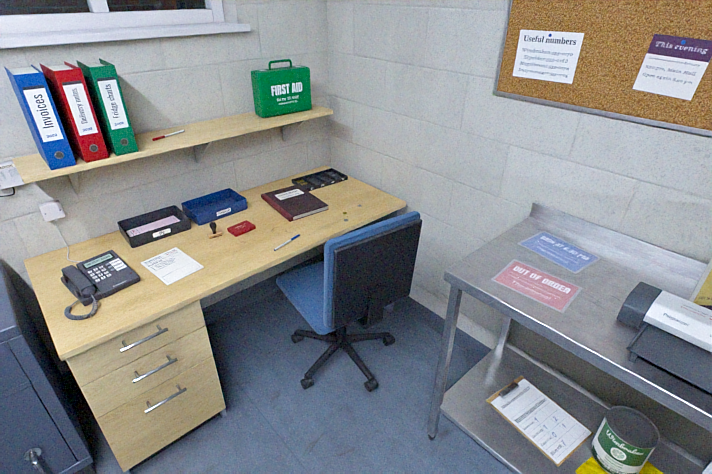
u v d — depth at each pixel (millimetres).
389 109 1992
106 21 1592
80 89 1337
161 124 1760
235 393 1949
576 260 1353
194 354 1564
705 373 919
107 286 1428
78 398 1923
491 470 1644
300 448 1719
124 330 1304
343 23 2023
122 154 1496
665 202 1271
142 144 1595
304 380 1954
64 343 1236
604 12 1211
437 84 1740
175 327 1459
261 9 1854
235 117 1923
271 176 2244
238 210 1942
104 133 1519
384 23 1837
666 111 1182
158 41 1631
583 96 1329
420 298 2308
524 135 1533
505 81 1504
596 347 1029
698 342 976
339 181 2249
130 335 1353
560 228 1533
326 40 2142
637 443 1320
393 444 1736
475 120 1665
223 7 1855
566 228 1519
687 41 1096
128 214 1814
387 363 2107
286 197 2037
